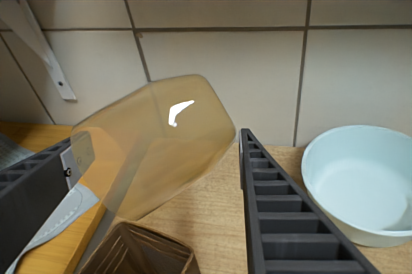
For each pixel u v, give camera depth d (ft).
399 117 1.278
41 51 1.364
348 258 0.225
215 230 1.205
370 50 1.110
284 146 1.490
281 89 1.301
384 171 1.290
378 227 1.129
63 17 1.275
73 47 1.370
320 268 0.210
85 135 0.493
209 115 1.486
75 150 0.458
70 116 1.700
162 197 1.346
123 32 1.266
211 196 1.323
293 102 1.334
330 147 1.285
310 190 1.057
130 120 1.623
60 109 1.676
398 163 1.242
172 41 1.249
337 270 0.208
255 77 1.286
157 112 1.548
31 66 1.501
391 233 0.918
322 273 0.210
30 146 1.635
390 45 1.084
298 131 1.441
